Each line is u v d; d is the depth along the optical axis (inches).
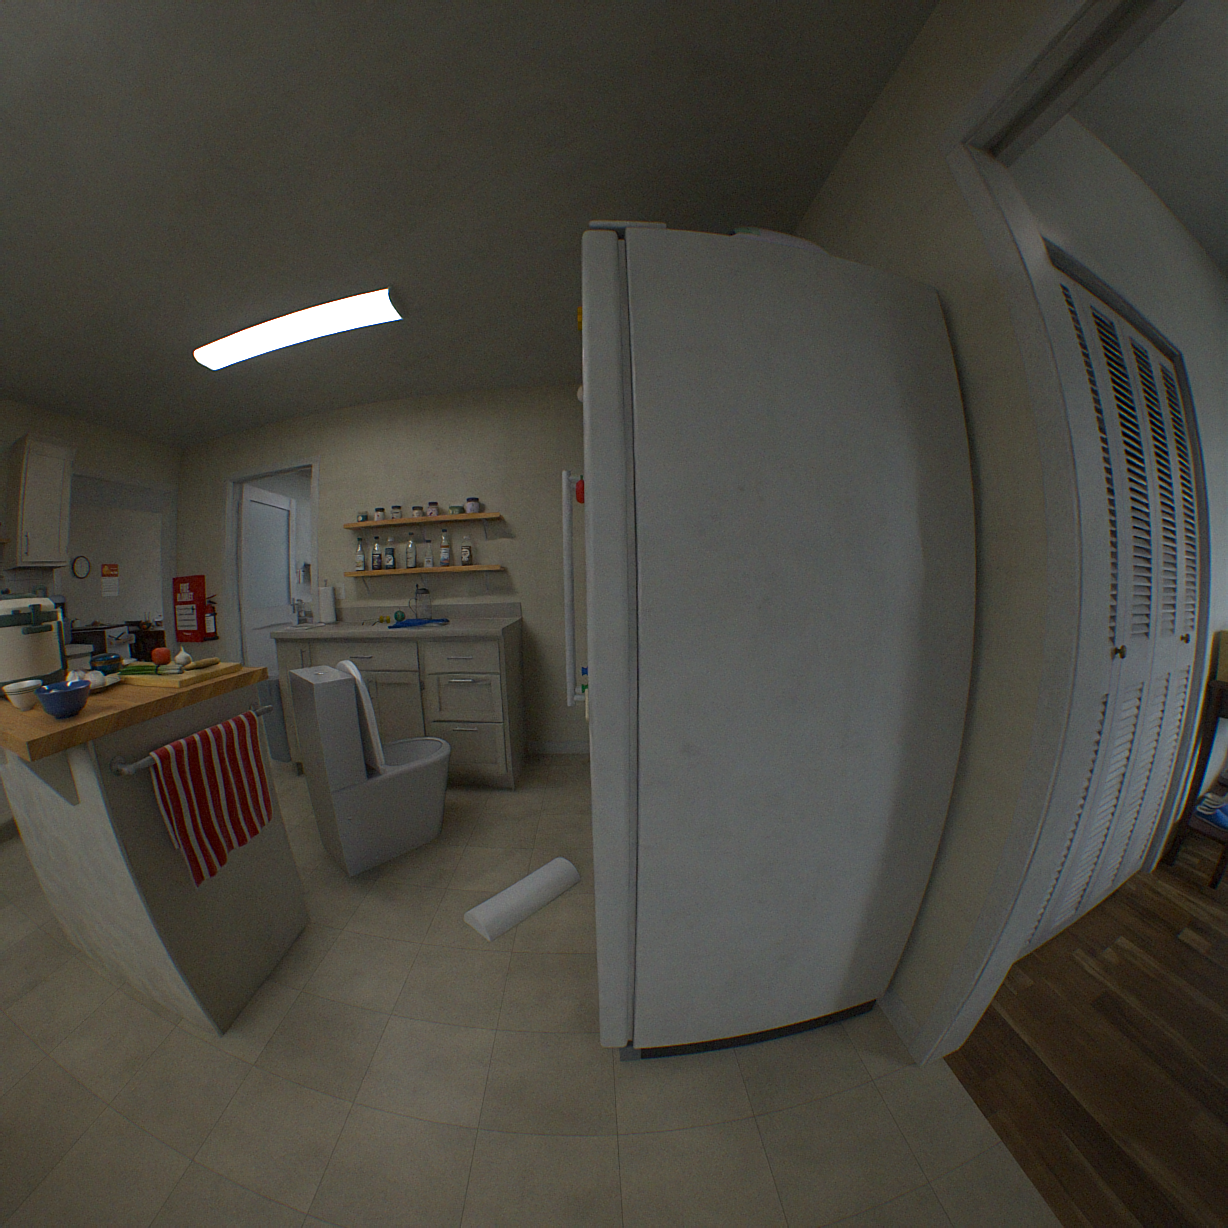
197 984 21.99
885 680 25.78
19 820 18.89
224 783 31.97
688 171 36.98
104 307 31.57
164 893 22.68
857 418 24.30
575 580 109.15
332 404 99.41
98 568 131.92
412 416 104.27
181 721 29.87
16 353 25.48
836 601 25.23
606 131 30.99
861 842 26.82
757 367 23.90
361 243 44.67
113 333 38.46
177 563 104.71
